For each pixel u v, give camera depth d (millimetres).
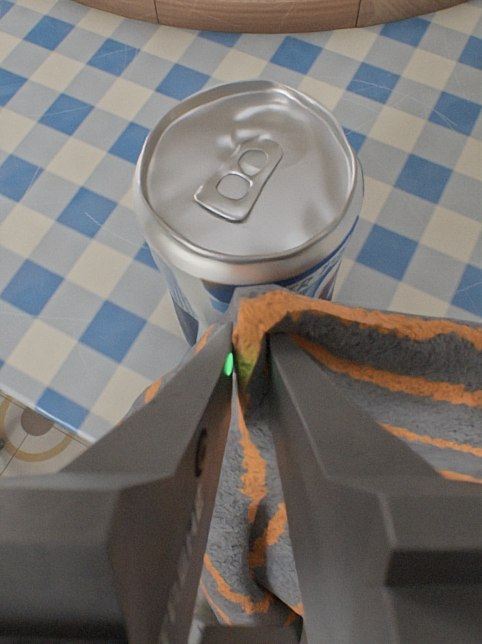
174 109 164
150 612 67
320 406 89
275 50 322
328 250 151
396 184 283
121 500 52
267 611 231
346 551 65
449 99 303
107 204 285
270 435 129
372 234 272
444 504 50
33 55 329
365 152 291
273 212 152
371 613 54
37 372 252
